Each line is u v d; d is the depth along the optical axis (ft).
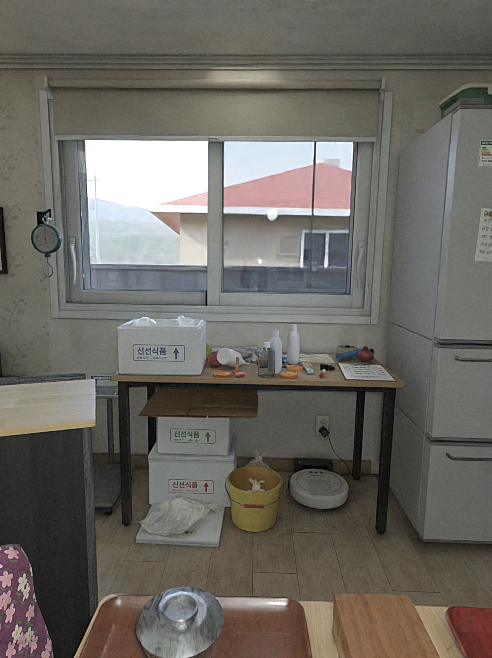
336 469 8.388
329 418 8.267
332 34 6.530
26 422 3.443
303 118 7.372
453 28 6.329
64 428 3.456
